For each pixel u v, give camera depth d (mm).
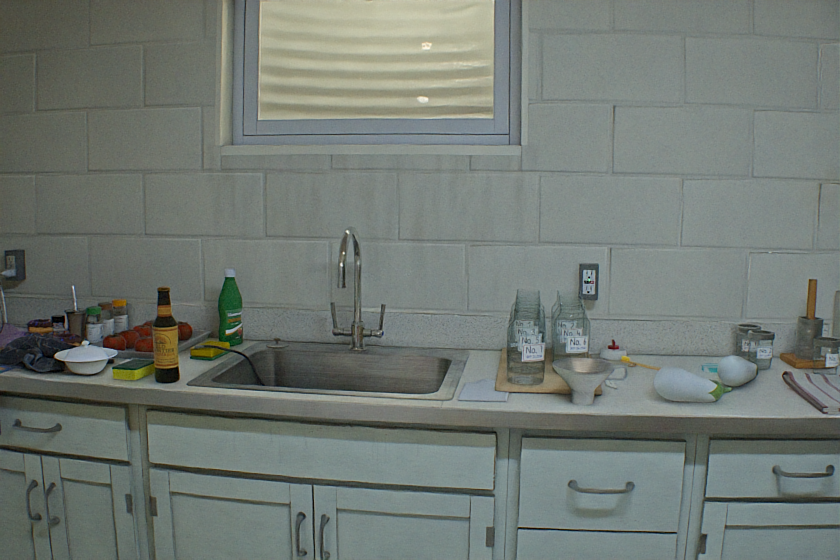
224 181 2391
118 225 2459
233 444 1841
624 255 2243
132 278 2469
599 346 2263
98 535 1936
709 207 2193
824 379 1861
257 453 1835
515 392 1842
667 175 2205
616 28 2180
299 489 1829
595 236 2249
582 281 2225
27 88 2460
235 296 2312
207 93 2371
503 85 2337
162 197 2426
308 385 2265
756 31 2121
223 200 2398
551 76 2220
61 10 2416
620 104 2204
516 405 1733
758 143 2154
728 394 1802
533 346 1835
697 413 1654
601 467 1720
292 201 2367
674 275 2228
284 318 2391
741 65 2138
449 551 1800
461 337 2319
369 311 2365
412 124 2388
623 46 2182
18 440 1934
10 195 2507
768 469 1666
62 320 2264
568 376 1711
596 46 2193
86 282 2497
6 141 2490
